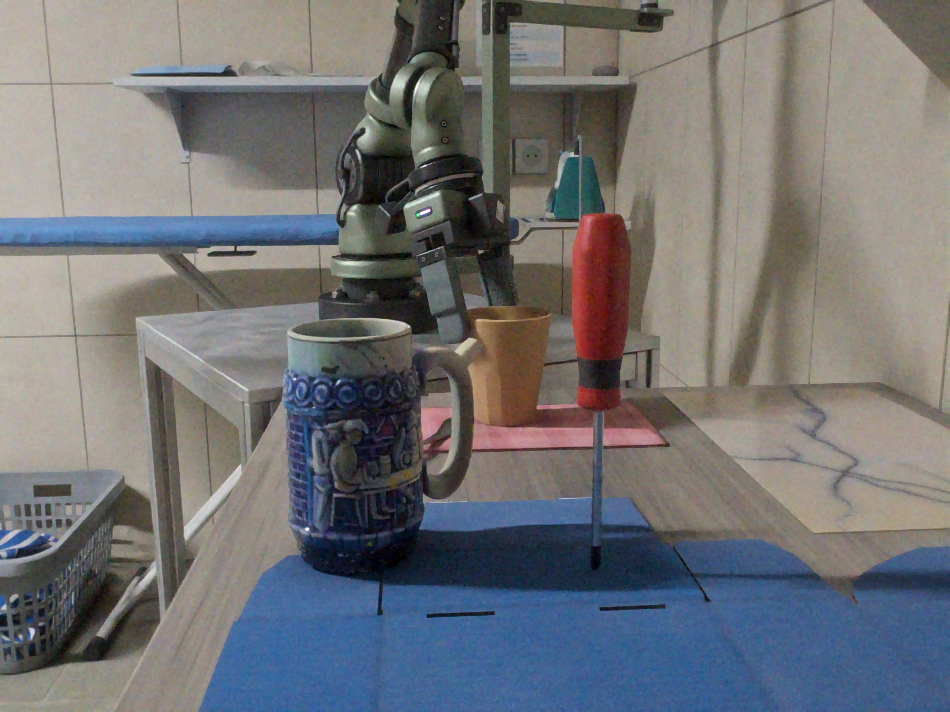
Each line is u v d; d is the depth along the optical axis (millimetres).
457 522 627
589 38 2294
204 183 2300
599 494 540
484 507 654
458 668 446
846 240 1113
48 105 2240
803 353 1243
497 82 1403
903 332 987
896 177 995
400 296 1312
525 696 423
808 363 1228
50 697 1853
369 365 521
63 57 2220
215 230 1826
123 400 2394
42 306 2333
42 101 2237
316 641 473
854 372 1100
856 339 1093
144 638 2081
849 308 1109
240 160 2295
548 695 423
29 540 2102
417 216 845
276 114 2280
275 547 596
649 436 822
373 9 2246
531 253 2390
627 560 566
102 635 2039
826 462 753
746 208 1444
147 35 2223
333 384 519
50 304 2334
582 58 2302
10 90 2227
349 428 519
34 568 1859
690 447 797
